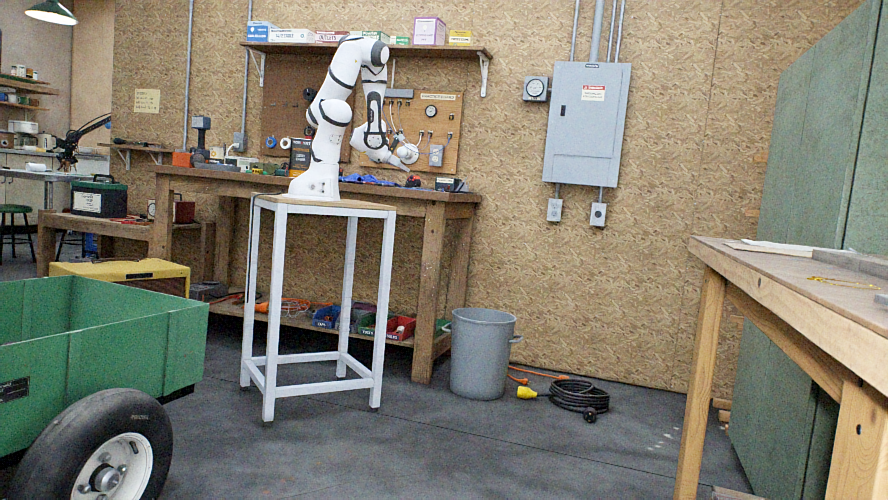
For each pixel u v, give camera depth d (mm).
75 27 7137
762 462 1767
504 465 1984
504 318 2760
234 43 3556
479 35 3108
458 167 3192
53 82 6999
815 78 1712
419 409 2409
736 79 2761
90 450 1263
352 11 3313
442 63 3179
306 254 3509
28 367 1227
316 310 3226
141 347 1517
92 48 7082
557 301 3083
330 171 2259
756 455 1843
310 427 2139
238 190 2952
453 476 1875
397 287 3348
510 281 3150
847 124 1405
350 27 3324
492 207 3151
